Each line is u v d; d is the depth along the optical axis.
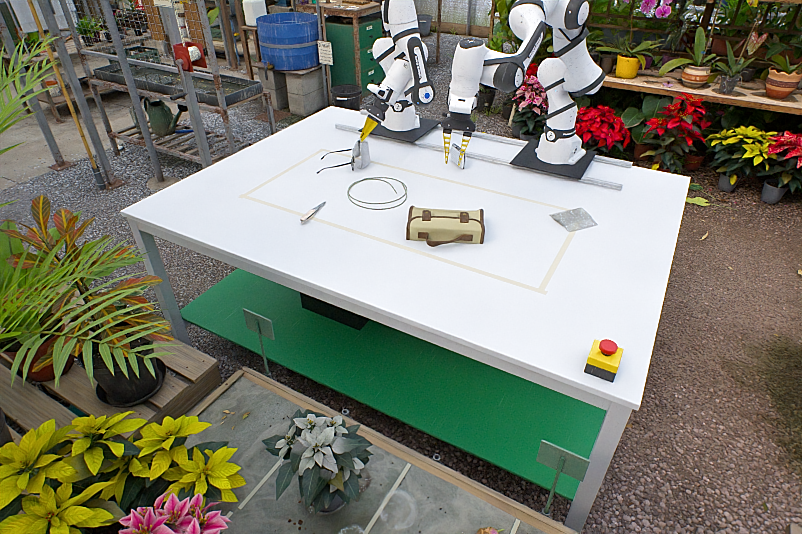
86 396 1.486
